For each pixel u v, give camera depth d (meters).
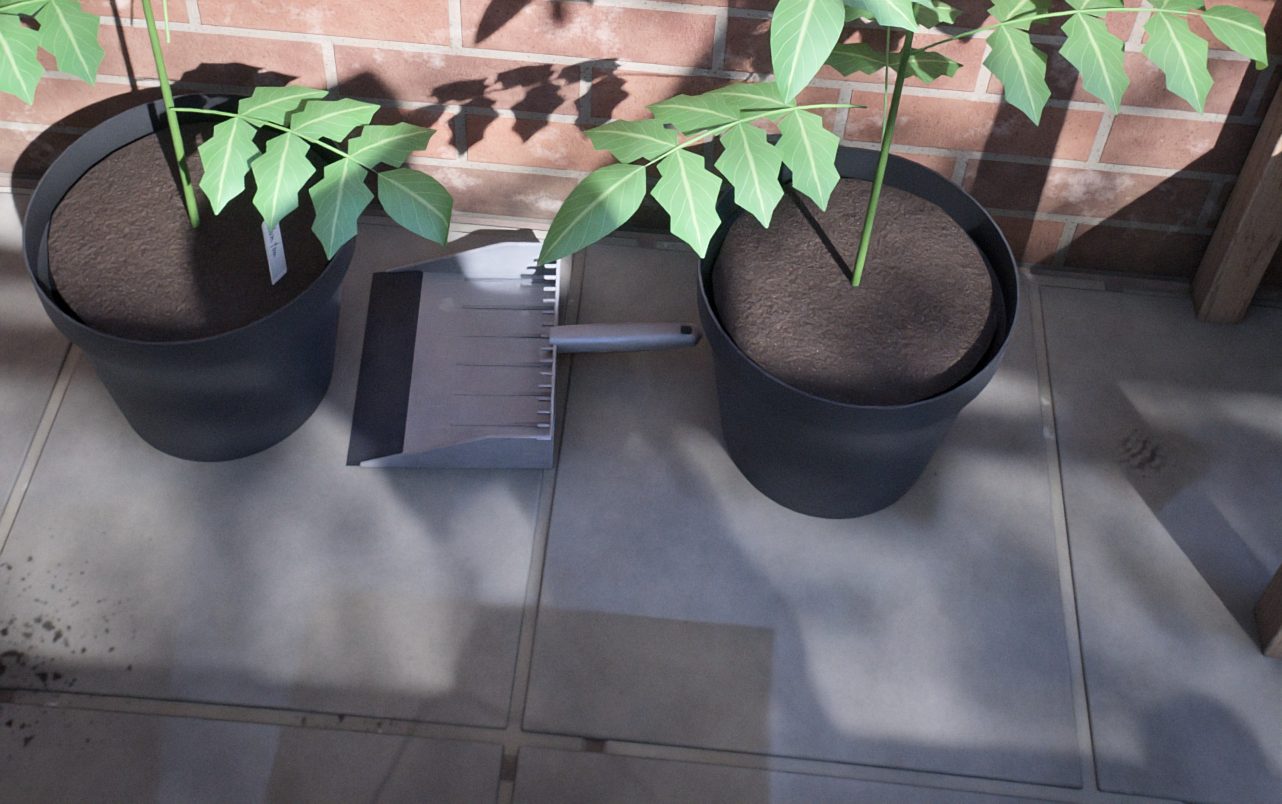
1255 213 1.450
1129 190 1.512
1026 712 1.290
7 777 1.225
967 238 1.363
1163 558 1.388
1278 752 1.281
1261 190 1.430
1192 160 1.478
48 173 1.339
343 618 1.317
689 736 1.264
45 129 1.566
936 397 1.228
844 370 1.264
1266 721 1.297
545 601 1.333
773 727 1.272
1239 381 1.515
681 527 1.384
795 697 1.288
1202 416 1.487
